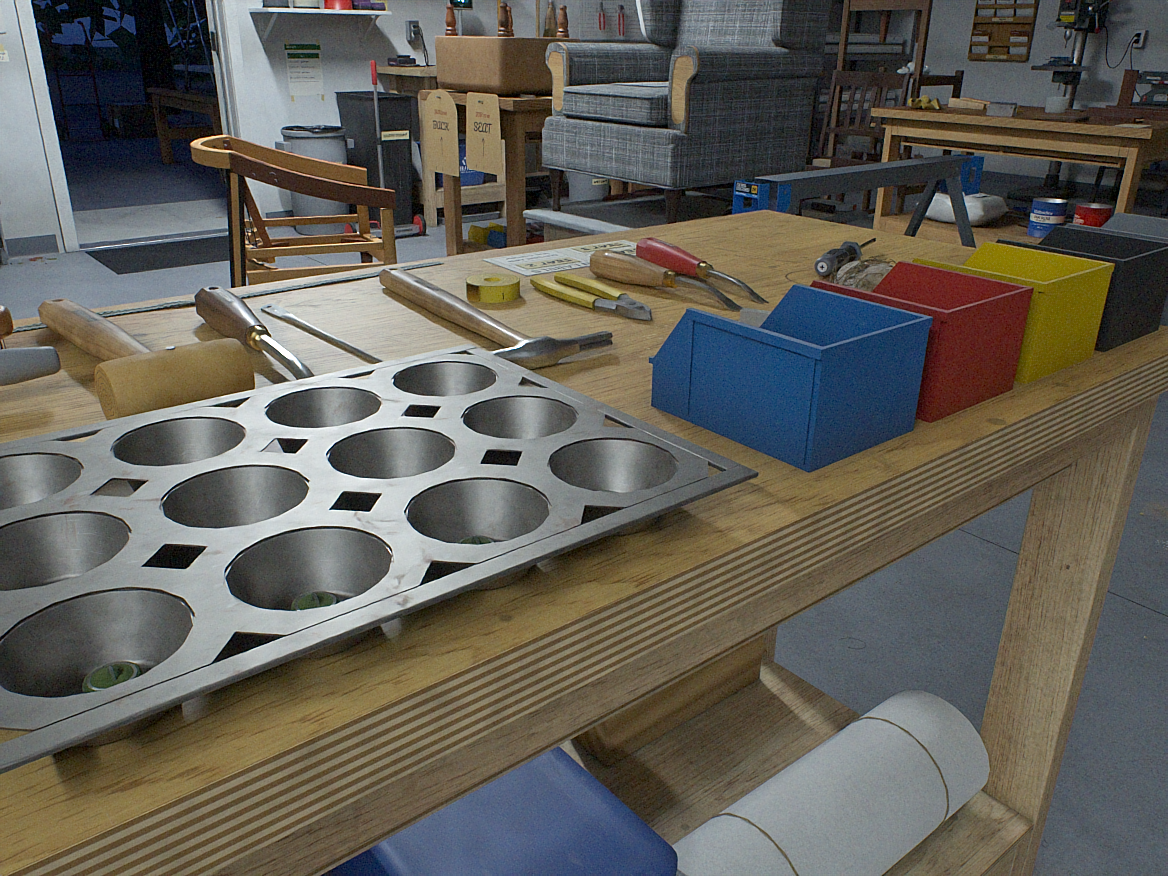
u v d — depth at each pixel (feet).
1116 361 2.449
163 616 1.211
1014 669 3.704
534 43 12.118
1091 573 3.369
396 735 1.191
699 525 1.598
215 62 17.534
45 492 1.603
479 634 1.300
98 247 16.631
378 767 1.188
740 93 10.527
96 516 1.405
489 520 1.538
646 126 10.577
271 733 1.112
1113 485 3.235
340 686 1.193
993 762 3.884
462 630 1.309
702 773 4.022
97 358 2.363
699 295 3.016
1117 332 2.537
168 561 1.468
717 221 4.227
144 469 1.543
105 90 58.717
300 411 1.890
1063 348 2.351
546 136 11.809
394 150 17.824
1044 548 3.486
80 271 15.069
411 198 18.430
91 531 1.409
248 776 1.067
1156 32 21.738
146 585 1.222
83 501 1.436
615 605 1.386
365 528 1.370
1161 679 5.780
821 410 1.758
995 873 3.668
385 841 2.830
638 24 22.432
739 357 1.867
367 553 1.359
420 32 19.152
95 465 1.555
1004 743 3.821
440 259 3.445
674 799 3.883
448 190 13.792
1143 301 2.585
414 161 19.952
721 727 4.292
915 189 18.301
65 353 2.396
